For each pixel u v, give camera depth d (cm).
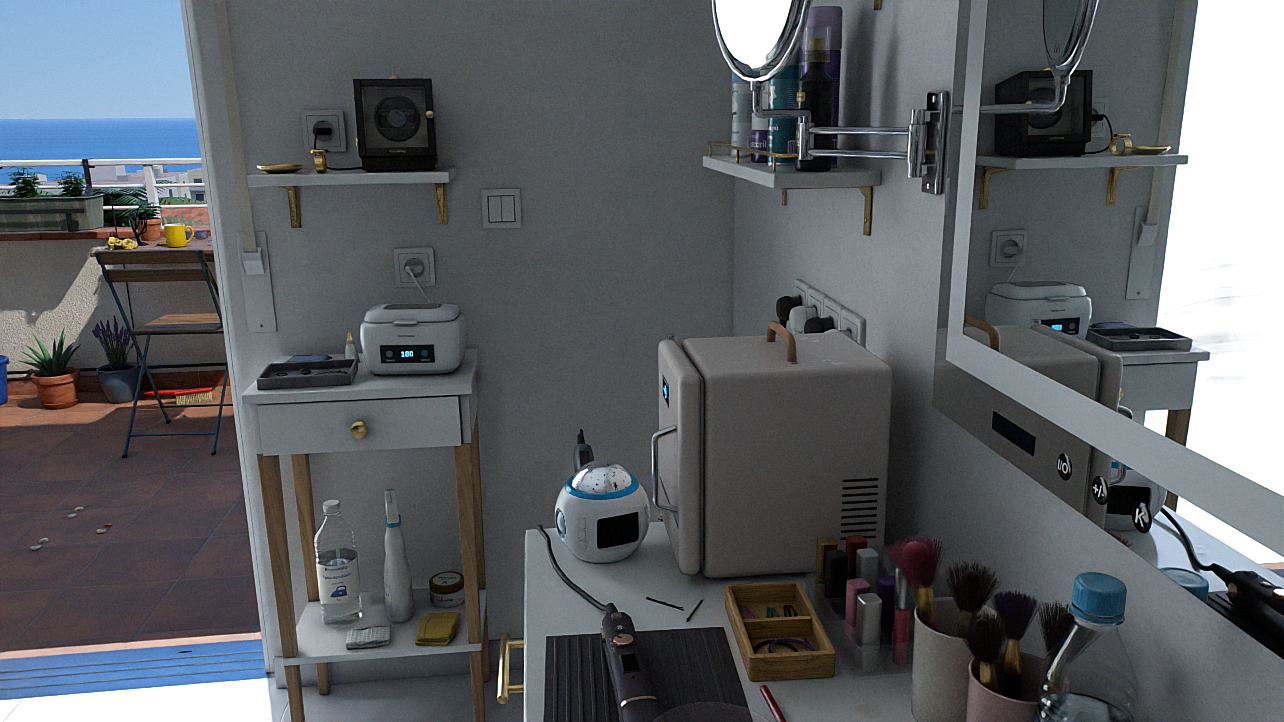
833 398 109.3
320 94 197.8
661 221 212.2
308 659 197.1
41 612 266.0
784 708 90.6
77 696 227.4
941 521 109.5
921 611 87.4
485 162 204.8
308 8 193.6
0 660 242.9
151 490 350.4
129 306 469.3
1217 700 65.9
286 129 198.7
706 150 209.5
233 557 296.4
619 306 215.9
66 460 382.4
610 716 89.4
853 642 98.1
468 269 210.0
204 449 392.2
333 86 197.7
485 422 219.0
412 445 186.7
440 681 230.1
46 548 305.1
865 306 131.4
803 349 117.3
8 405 456.3
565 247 211.2
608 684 94.3
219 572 286.9
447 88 200.3
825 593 105.3
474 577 197.0
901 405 119.9
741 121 162.8
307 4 193.4
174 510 332.3
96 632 255.1
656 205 211.2
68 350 447.8
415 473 220.2
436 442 187.1
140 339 473.8
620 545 118.5
